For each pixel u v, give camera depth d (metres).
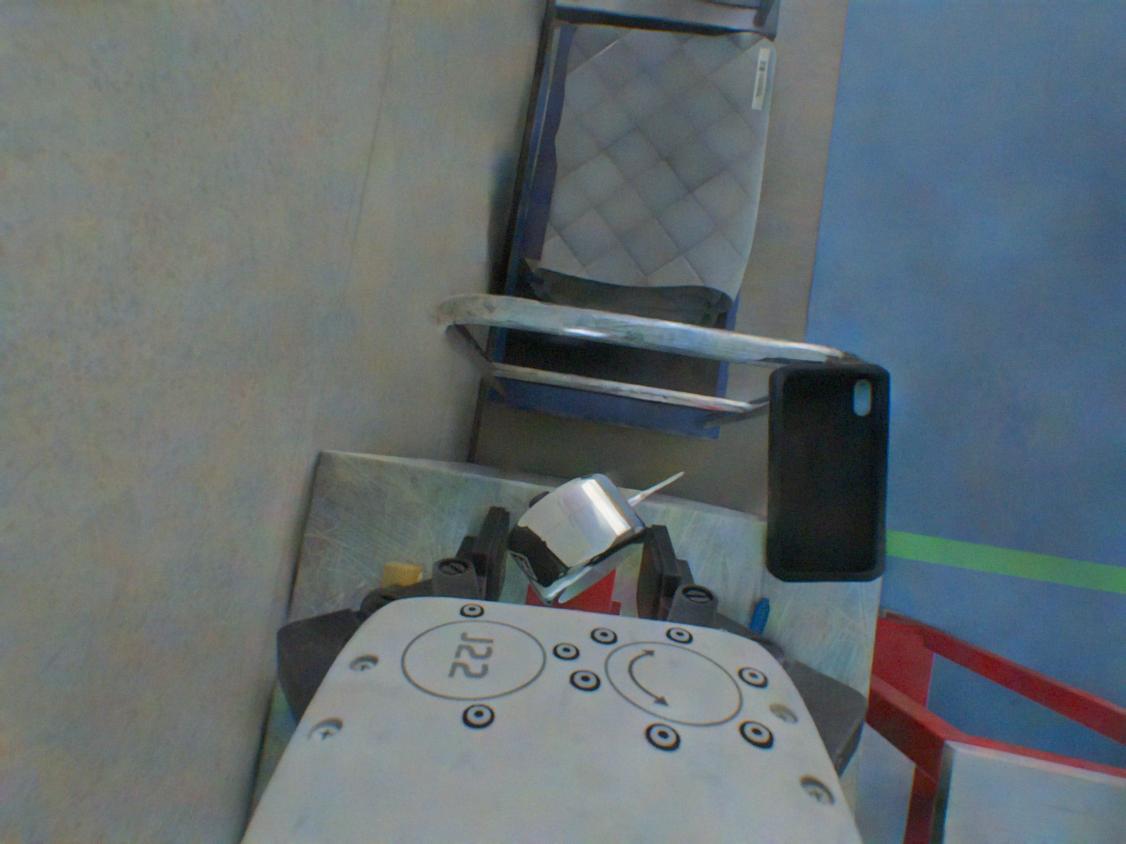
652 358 1.149
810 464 0.466
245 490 0.390
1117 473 1.282
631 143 0.980
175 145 0.279
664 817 0.088
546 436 1.309
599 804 0.089
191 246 0.301
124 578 0.292
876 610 0.473
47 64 0.212
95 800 0.297
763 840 0.087
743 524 0.479
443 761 0.095
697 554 0.478
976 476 1.286
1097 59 1.358
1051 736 1.241
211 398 0.338
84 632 0.272
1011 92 1.354
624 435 1.307
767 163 1.352
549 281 0.992
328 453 0.489
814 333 1.316
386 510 0.484
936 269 1.324
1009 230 1.329
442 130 0.695
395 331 0.643
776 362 0.464
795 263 1.332
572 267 0.948
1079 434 1.290
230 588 0.391
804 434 0.464
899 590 1.269
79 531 0.259
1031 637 1.257
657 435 1.306
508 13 0.946
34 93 0.209
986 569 1.269
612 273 0.954
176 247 0.291
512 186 1.253
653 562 0.191
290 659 0.142
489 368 0.800
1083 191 1.333
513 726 0.103
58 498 0.246
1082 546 1.271
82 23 0.222
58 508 0.247
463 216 0.865
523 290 1.163
